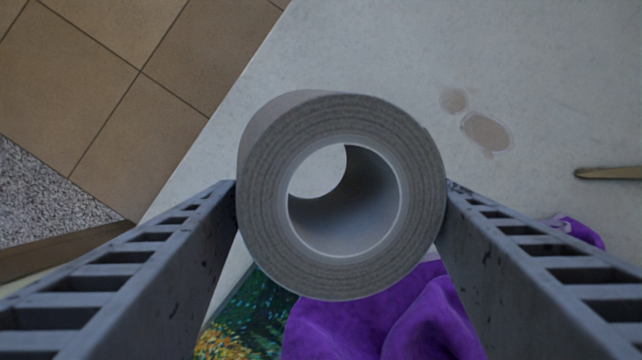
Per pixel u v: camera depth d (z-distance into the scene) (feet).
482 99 1.075
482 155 1.077
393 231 0.305
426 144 0.296
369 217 0.344
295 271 0.300
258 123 0.332
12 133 3.840
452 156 1.077
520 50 1.073
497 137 1.077
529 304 0.188
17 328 0.177
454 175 1.078
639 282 0.184
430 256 1.073
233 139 1.072
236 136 1.072
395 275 0.313
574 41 1.074
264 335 1.072
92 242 3.000
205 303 0.279
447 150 1.076
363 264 0.307
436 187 0.304
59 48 3.830
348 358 1.028
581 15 1.073
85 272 0.204
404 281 1.068
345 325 1.065
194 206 0.312
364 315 1.055
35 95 3.835
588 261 0.201
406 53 1.072
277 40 1.069
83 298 0.179
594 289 0.175
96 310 0.174
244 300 1.070
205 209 0.295
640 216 1.083
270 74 1.070
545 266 0.198
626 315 0.171
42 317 0.175
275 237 0.293
